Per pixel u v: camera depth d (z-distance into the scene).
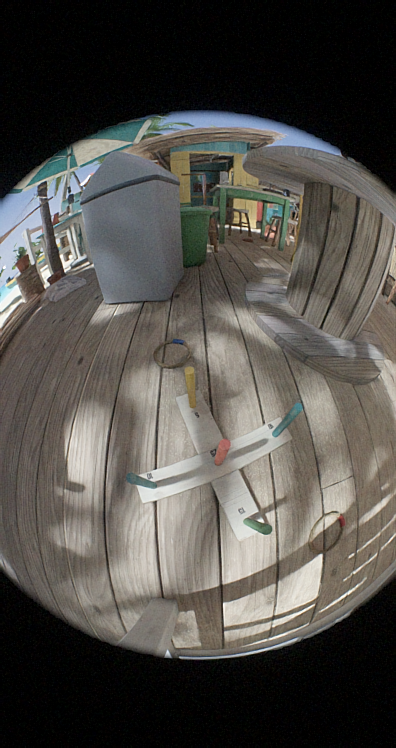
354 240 0.282
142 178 0.293
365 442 0.407
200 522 0.335
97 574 0.212
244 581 0.231
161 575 0.246
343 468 0.375
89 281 1.124
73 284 1.041
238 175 1.654
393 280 1.180
